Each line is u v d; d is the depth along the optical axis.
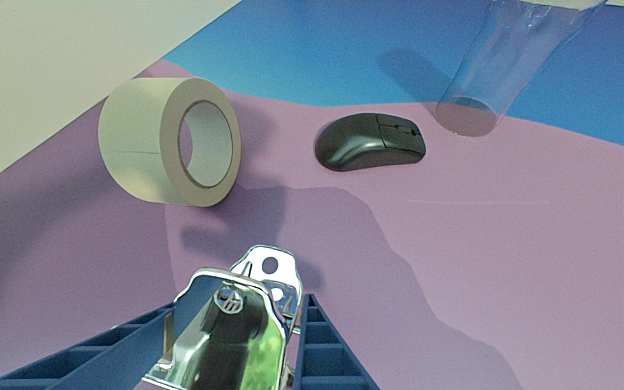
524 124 0.251
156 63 0.389
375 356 0.164
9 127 0.286
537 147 0.235
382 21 0.383
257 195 0.241
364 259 0.198
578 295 0.170
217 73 0.357
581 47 0.303
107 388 0.062
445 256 0.193
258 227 0.223
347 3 0.426
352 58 0.341
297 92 0.316
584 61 0.290
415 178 0.232
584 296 0.170
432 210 0.214
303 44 0.373
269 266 0.203
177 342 0.085
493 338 0.163
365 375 0.051
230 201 0.240
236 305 0.098
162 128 0.150
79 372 0.055
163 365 0.090
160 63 0.388
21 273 0.224
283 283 0.118
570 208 0.202
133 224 0.238
